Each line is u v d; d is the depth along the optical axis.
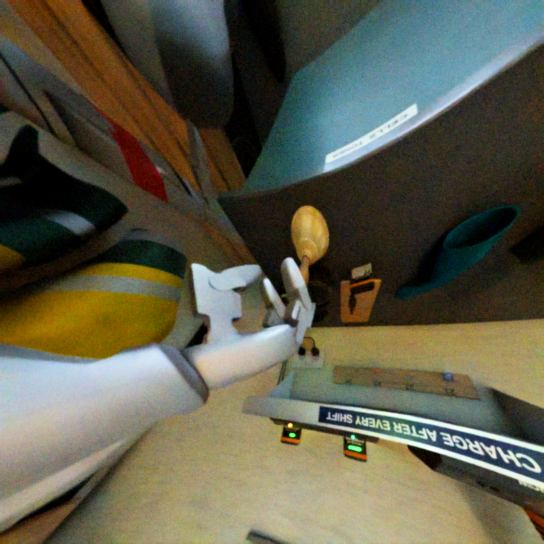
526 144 0.189
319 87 0.426
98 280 0.350
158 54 0.281
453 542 0.296
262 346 0.097
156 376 0.066
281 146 0.335
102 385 0.059
